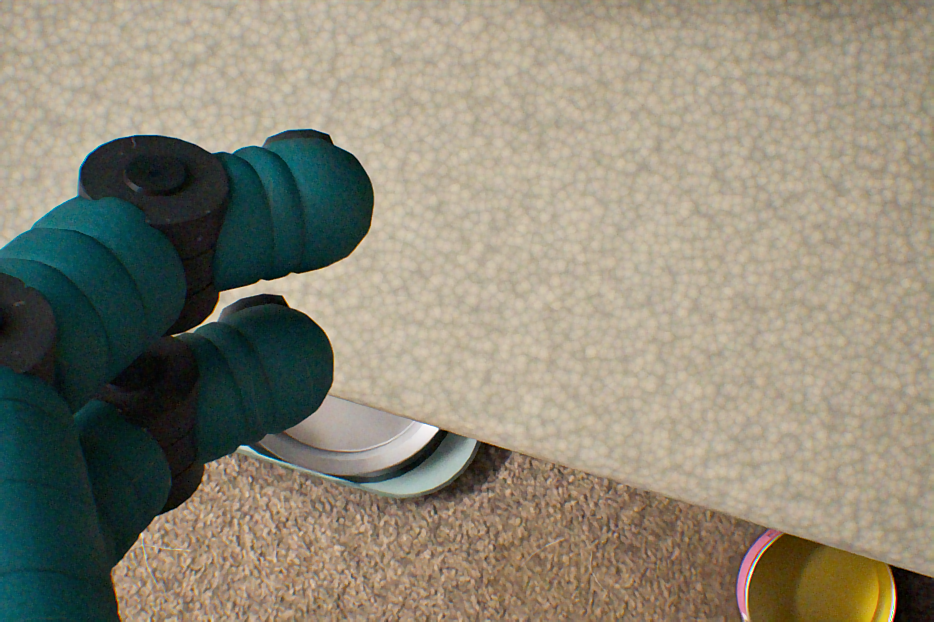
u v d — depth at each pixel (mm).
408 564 1191
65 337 154
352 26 270
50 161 268
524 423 271
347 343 270
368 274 270
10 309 152
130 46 268
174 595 1184
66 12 268
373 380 270
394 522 1191
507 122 271
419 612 1192
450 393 271
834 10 273
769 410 273
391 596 1191
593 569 1197
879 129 273
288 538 1187
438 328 270
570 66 271
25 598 130
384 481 1166
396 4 270
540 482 1195
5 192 267
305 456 1147
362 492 1189
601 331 272
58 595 132
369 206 177
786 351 273
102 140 268
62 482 141
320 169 174
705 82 272
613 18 271
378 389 271
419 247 270
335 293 270
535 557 1195
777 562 1199
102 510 166
